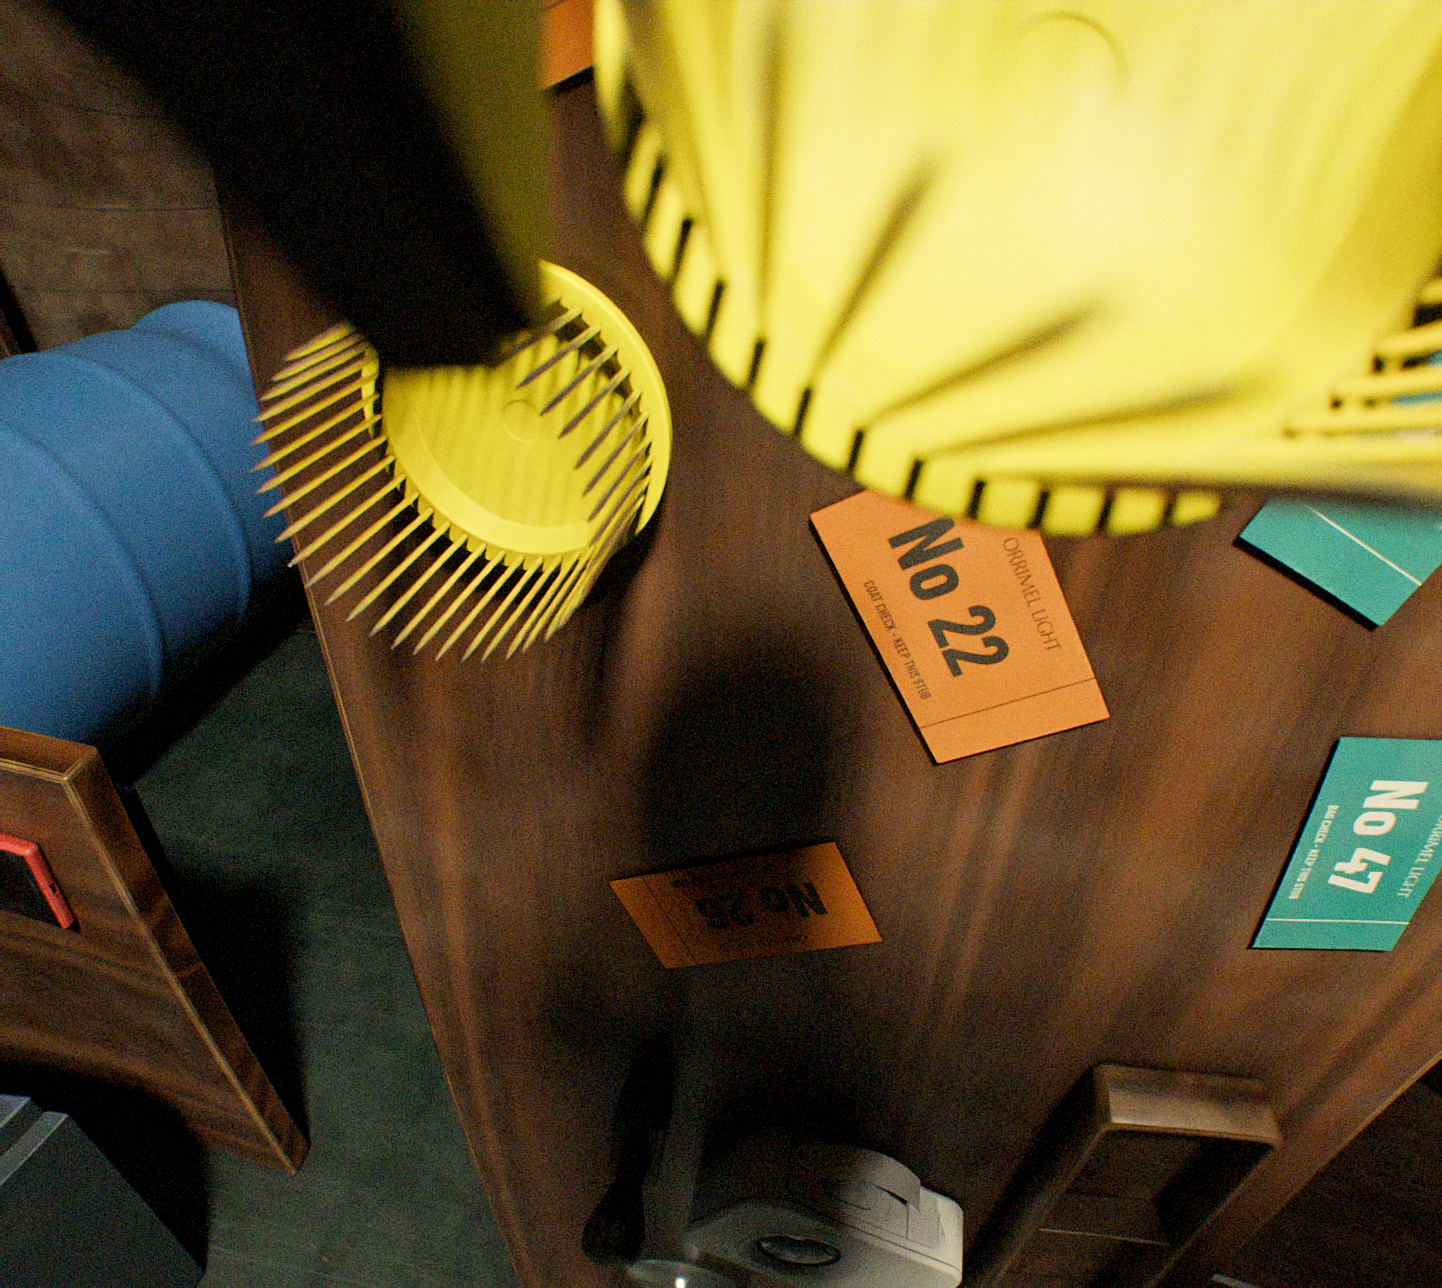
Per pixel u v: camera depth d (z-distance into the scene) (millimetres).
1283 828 249
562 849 313
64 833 451
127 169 1110
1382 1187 1879
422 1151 713
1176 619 219
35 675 784
